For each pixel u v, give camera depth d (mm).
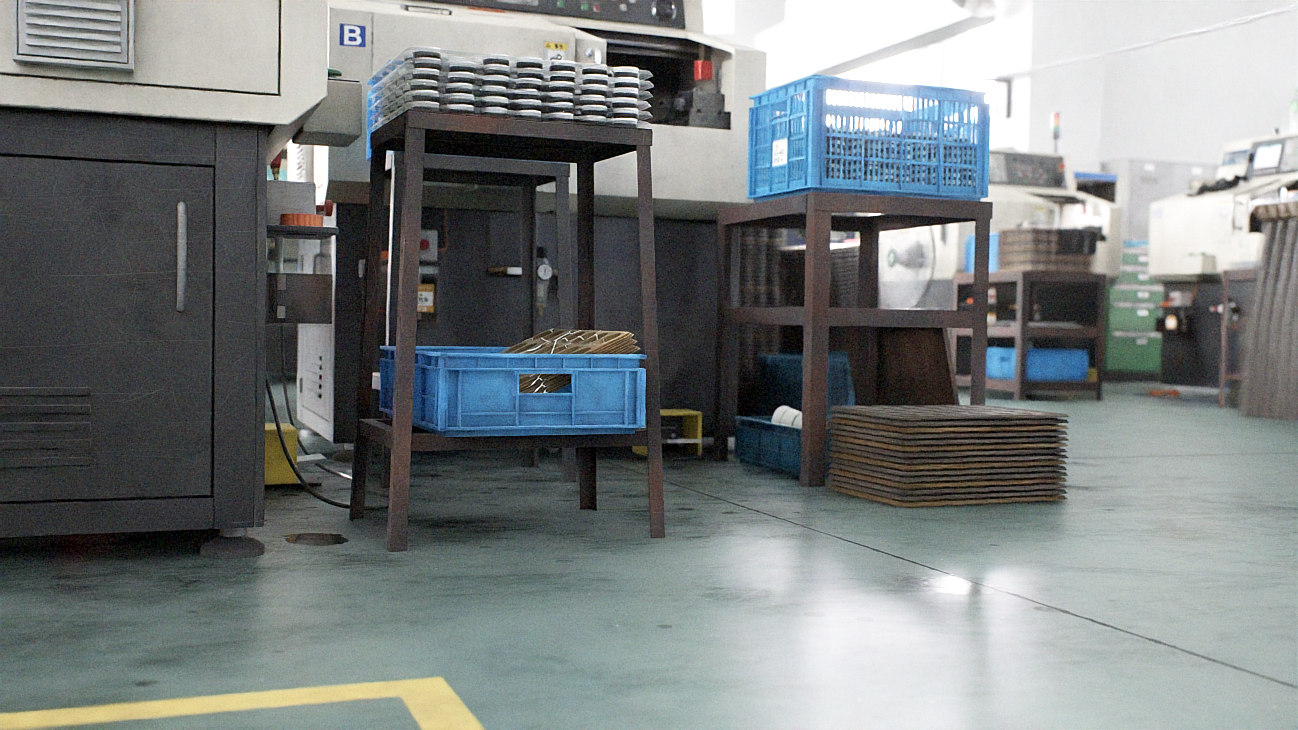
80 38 1737
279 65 2000
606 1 3711
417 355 2106
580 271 2410
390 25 3081
